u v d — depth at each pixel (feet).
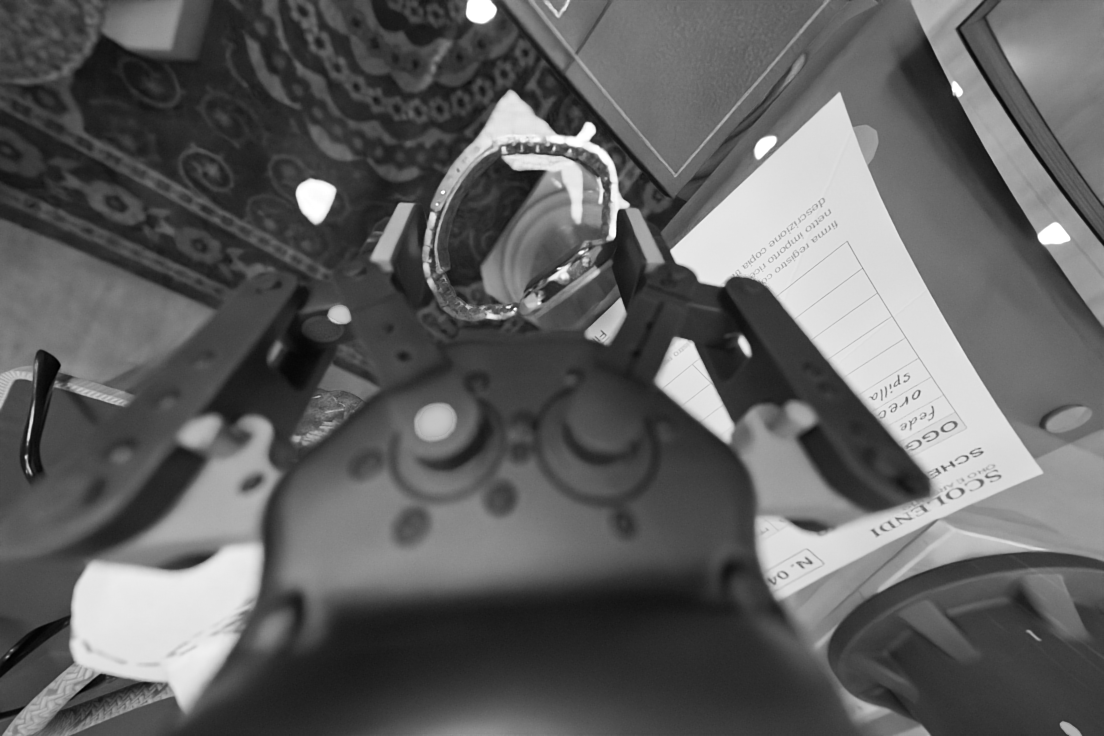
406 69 2.308
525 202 2.596
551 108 2.476
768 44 0.379
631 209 0.399
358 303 0.263
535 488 0.178
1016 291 0.652
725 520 0.173
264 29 2.182
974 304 0.656
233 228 2.617
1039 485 2.896
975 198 0.568
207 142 2.389
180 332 2.934
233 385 0.218
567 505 0.174
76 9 0.290
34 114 2.291
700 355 0.343
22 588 0.613
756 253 0.502
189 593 0.309
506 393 0.217
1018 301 0.662
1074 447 2.887
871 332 0.589
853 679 1.001
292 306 0.269
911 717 0.980
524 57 2.340
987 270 0.627
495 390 0.219
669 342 0.228
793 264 0.518
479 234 2.799
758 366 0.261
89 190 2.461
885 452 0.194
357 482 0.177
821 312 0.562
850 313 0.568
